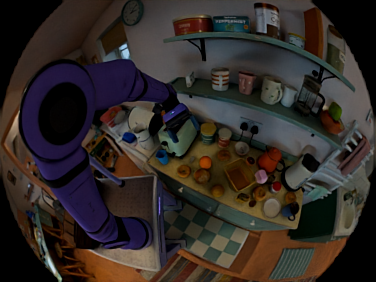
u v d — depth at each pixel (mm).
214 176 674
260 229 693
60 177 78
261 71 409
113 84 136
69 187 94
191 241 1048
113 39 693
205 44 451
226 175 639
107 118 1396
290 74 321
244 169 667
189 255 926
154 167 774
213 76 452
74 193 103
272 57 324
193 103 819
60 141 66
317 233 306
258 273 547
